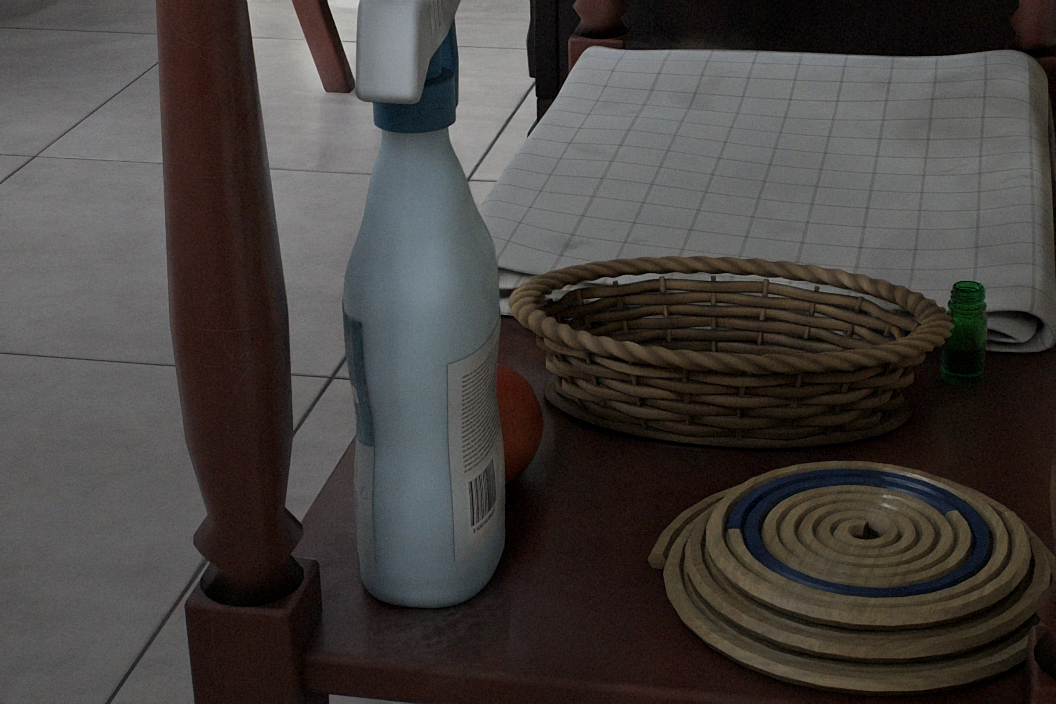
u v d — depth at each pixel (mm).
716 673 769
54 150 1983
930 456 930
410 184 757
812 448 939
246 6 693
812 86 1371
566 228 1131
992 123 1293
